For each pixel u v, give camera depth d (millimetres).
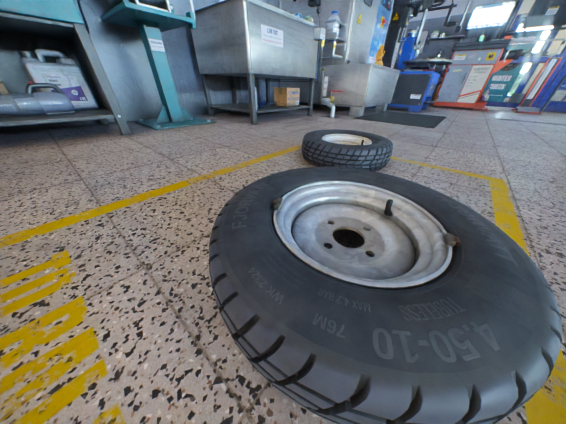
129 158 854
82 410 203
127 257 378
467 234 281
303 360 152
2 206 515
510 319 178
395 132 1516
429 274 232
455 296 196
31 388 215
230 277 211
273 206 342
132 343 255
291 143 1147
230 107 1814
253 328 172
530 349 160
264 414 204
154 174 716
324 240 343
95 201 548
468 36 3657
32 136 1125
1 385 217
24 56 1053
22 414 199
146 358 242
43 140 1060
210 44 1549
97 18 1310
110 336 262
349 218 402
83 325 272
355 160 731
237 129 1451
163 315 287
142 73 1586
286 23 1502
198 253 392
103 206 526
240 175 729
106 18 1219
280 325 170
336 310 179
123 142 1069
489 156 1029
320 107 3093
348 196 431
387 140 839
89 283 328
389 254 309
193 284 332
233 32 1360
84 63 1187
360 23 2018
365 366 147
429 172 808
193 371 232
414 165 876
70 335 261
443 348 156
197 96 1968
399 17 2693
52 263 361
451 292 201
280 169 792
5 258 368
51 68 1096
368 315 176
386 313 178
